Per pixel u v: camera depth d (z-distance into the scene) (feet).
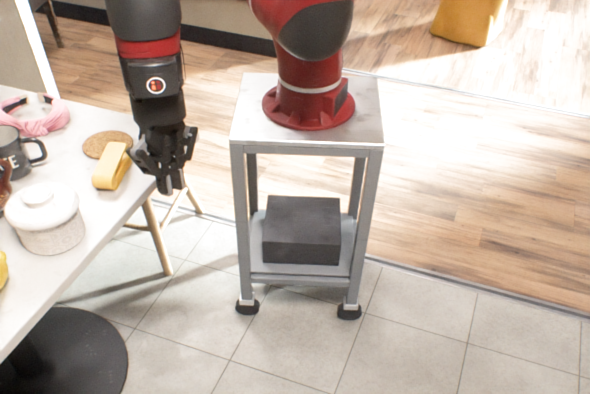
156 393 5.091
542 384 5.202
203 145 7.795
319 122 4.152
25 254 3.194
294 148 4.088
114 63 9.414
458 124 8.237
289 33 3.074
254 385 5.160
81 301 5.829
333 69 3.966
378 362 5.349
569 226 6.718
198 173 7.354
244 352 5.412
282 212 5.366
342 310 5.569
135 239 6.480
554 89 8.977
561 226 6.717
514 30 10.481
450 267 6.227
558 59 9.694
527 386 5.185
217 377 5.215
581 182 7.313
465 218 6.797
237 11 9.277
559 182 7.308
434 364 5.341
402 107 8.547
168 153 2.792
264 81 4.630
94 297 5.869
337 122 4.159
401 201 7.006
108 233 3.341
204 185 7.182
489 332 5.611
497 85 9.046
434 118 8.343
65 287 3.092
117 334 5.511
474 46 10.003
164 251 5.915
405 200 7.020
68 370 5.182
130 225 5.803
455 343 5.513
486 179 7.334
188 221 6.704
